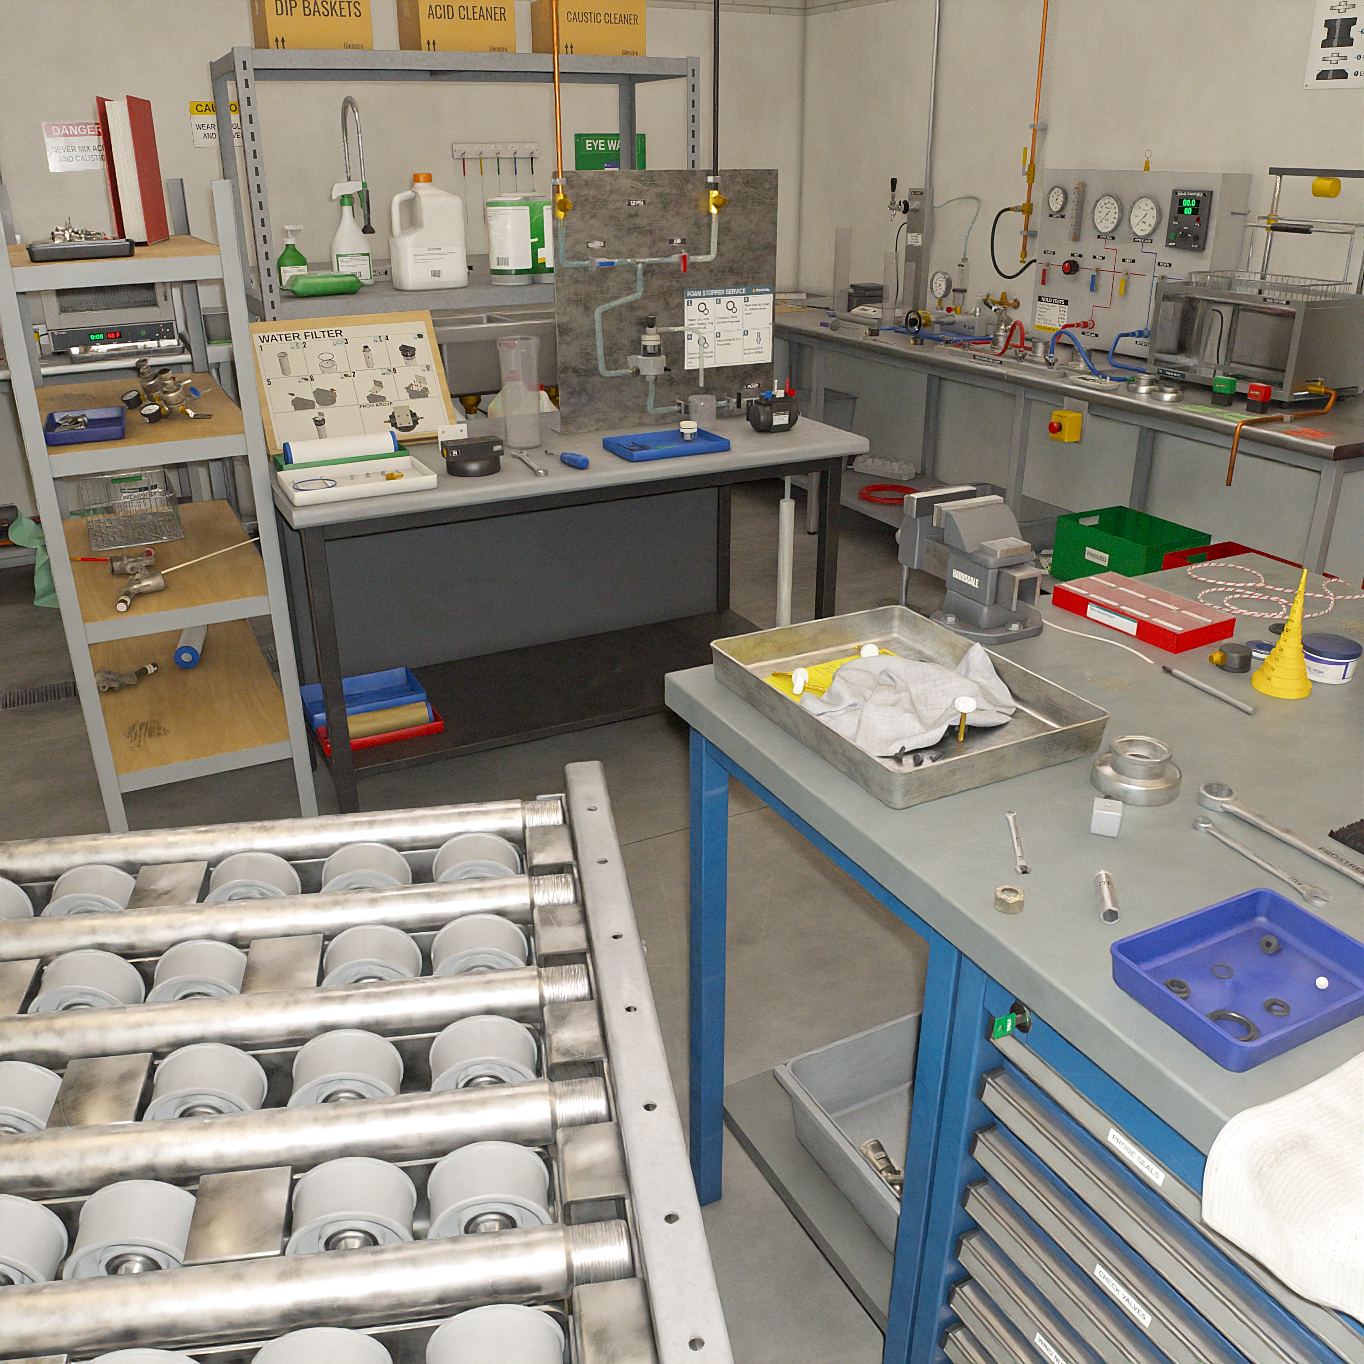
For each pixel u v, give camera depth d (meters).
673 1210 0.931
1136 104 4.060
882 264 5.500
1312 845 1.140
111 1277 0.895
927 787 1.229
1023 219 4.653
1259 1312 0.903
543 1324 0.889
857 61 5.362
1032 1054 1.076
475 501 2.519
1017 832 1.181
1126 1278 1.017
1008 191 4.694
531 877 1.364
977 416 5.125
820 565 3.112
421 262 3.035
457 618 3.302
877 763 1.225
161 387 2.724
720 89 5.587
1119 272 4.088
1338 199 3.479
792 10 5.606
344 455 2.664
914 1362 1.356
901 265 5.379
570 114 5.314
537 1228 0.944
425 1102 1.056
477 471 2.591
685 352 3.052
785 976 2.436
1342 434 3.009
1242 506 4.010
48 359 4.297
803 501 5.765
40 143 4.429
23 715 3.590
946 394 5.279
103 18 4.372
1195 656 1.603
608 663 3.302
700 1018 1.738
